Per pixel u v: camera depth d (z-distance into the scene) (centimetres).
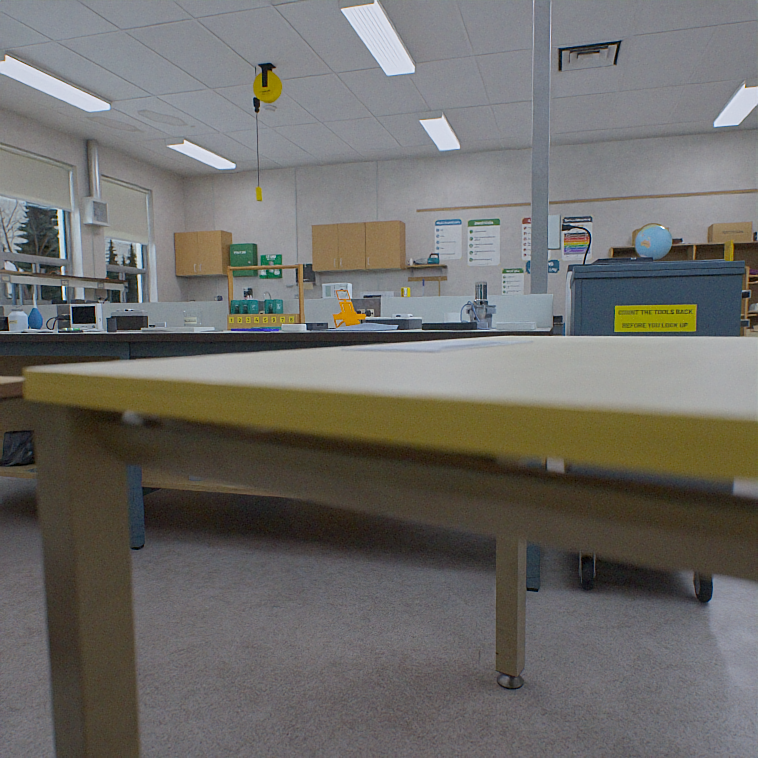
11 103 608.8
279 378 38.5
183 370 45.8
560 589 182.1
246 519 249.9
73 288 735.2
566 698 129.8
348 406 31.9
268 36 471.8
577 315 170.0
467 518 33.3
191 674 140.1
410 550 214.3
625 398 27.1
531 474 30.6
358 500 37.4
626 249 750.7
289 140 742.8
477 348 76.0
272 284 899.8
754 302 733.1
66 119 658.5
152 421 48.4
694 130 720.5
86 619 49.3
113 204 793.0
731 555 26.0
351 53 503.2
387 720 123.3
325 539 226.0
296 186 876.0
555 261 790.9
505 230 804.2
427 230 831.6
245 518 251.2
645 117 671.8
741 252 732.0
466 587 184.2
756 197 724.0
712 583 169.4
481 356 59.3
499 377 37.6
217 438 41.9
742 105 613.5
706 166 735.0
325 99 606.2
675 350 66.5
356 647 151.0
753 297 732.9
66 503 48.2
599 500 28.2
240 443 40.7
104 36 469.3
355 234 826.6
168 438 44.8
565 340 100.9
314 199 870.6
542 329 187.6
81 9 428.3
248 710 126.9
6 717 125.5
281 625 162.3
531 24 456.9
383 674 139.3
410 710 126.4
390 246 815.2
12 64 498.8
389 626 161.2
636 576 190.7
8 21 444.1
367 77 553.1
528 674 138.7
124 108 626.5
